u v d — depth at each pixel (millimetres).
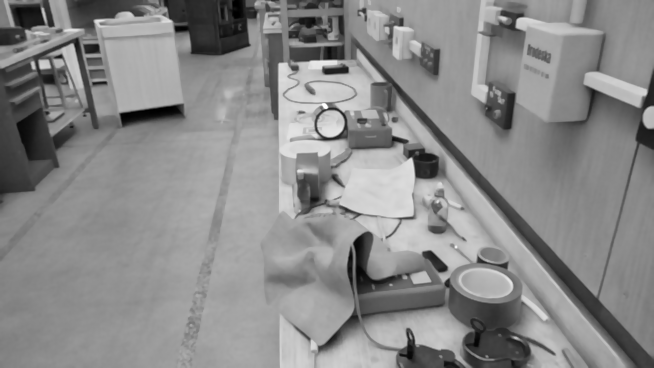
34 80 3373
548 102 611
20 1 7334
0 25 4183
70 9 5590
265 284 876
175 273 2390
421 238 1014
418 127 1517
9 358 1907
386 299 792
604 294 610
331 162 1368
